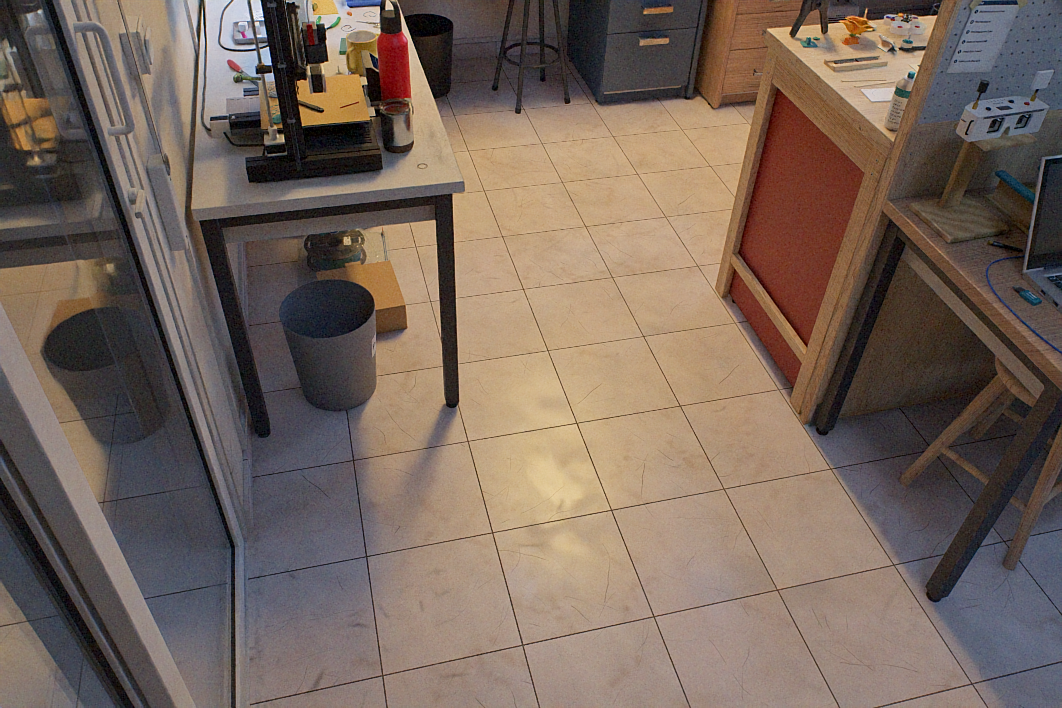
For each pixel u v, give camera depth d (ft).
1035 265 5.654
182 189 6.178
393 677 6.083
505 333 8.821
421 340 8.705
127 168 4.628
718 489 7.407
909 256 6.487
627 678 6.128
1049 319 5.367
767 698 6.050
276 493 7.239
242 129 6.661
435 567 6.753
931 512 7.294
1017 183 6.113
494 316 9.014
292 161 6.191
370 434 7.755
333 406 7.886
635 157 11.519
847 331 7.229
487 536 6.981
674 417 8.019
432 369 8.399
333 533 6.960
